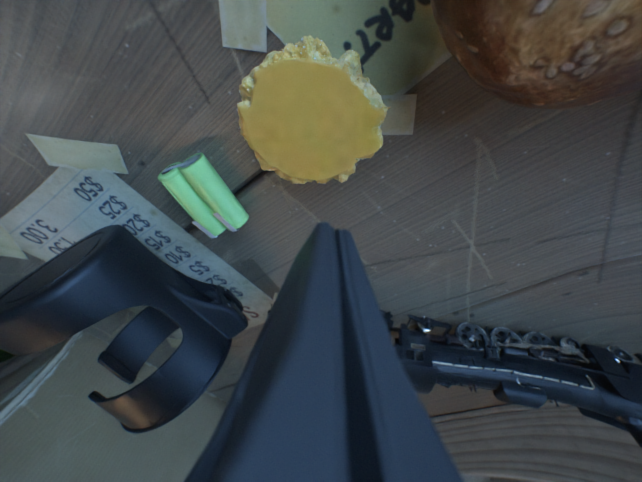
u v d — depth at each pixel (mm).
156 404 195
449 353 223
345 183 177
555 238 185
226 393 386
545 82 86
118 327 310
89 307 169
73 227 223
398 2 121
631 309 215
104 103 162
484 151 156
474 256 201
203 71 147
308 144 131
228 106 156
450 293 225
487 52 85
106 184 195
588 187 162
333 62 117
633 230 176
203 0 129
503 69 86
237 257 226
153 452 324
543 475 285
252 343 301
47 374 295
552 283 209
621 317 221
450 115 147
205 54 142
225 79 148
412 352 214
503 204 174
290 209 193
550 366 219
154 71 149
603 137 146
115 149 178
